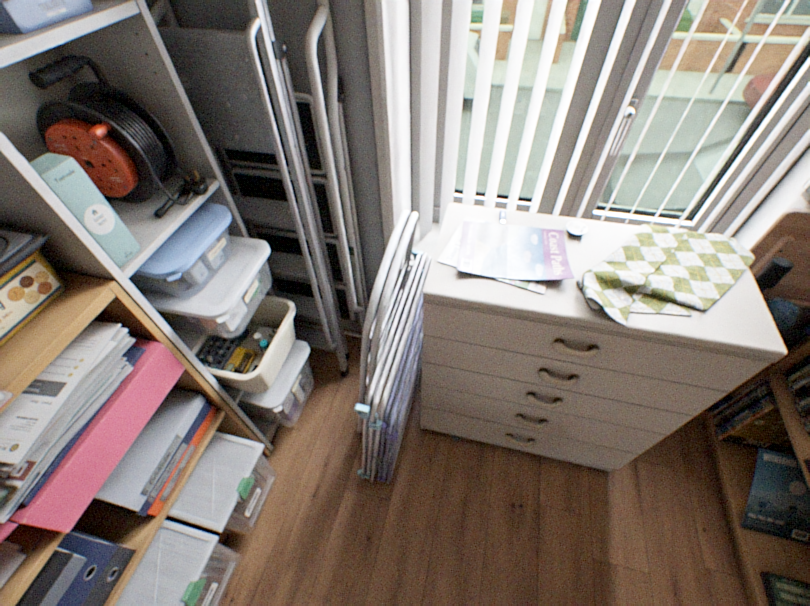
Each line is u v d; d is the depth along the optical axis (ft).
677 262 3.102
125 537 3.255
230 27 3.272
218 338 4.598
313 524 4.645
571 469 4.984
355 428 5.408
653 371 3.042
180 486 3.521
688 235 3.295
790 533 4.189
